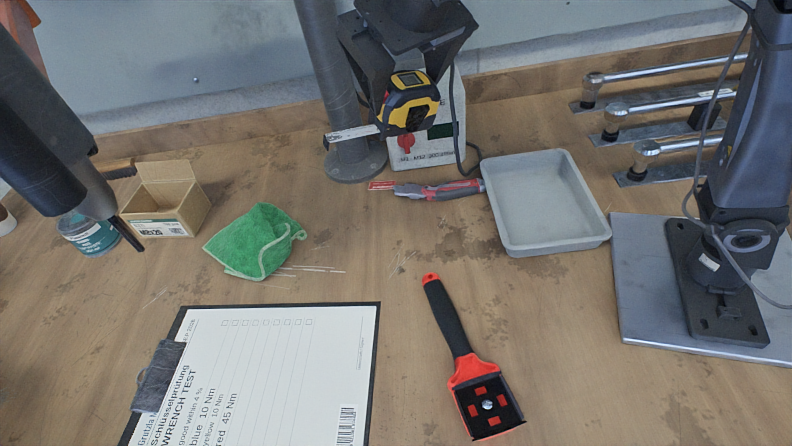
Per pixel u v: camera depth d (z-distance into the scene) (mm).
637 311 511
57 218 848
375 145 821
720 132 717
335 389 513
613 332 511
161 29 758
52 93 298
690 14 791
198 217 757
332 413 494
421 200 719
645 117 775
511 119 835
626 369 480
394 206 719
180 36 768
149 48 783
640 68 765
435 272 613
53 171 260
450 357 522
